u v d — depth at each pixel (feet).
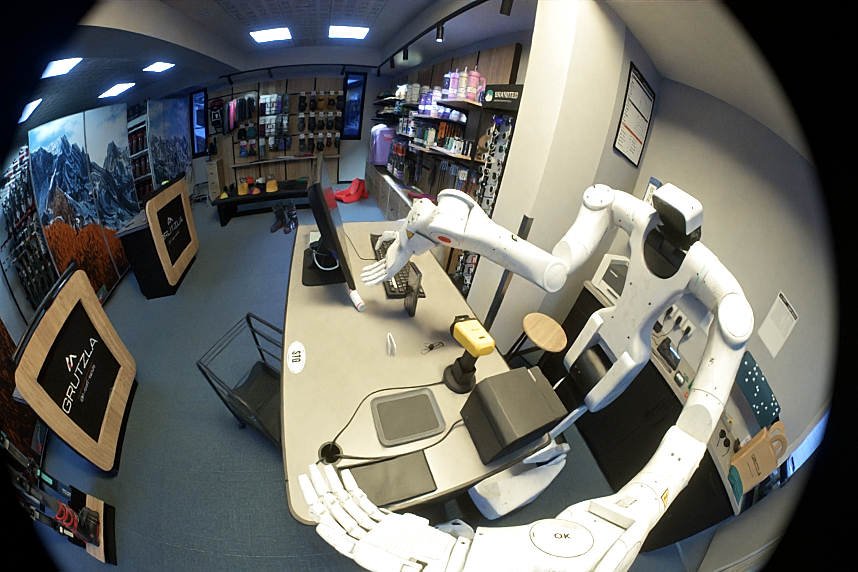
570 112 2.638
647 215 1.233
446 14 4.039
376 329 2.390
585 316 4.837
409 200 9.681
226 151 12.584
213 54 4.612
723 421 1.862
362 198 15.257
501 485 3.098
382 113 12.383
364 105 14.275
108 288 5.180
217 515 2.705
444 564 0.464
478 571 0.401
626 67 1.987
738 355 0.504
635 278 1.443
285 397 1.709
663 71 1.744
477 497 3.174
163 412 3.698
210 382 3.125
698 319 2.898
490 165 5.232
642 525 0.358
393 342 2.136
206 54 4.144
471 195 7.499
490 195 5.426
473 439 1.651
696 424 0.676
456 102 5.437
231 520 2.750
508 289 4.820
